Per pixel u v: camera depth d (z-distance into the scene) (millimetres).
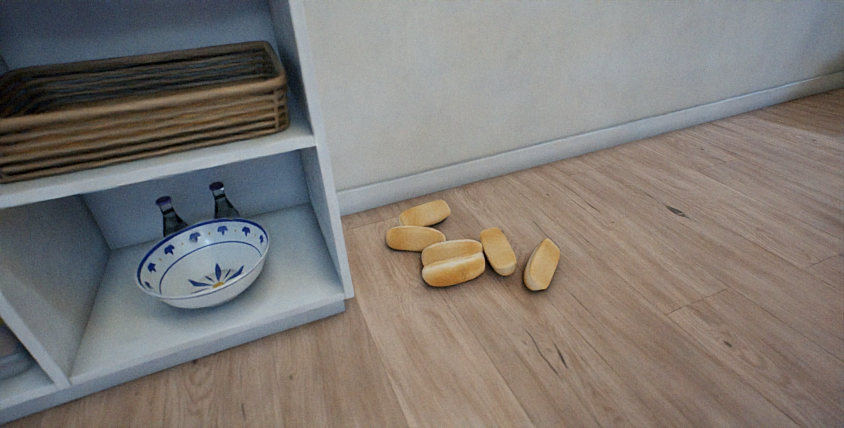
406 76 1184
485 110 1333
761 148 1545
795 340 861
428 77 1210
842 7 1762
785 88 1854
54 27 840
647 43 1459
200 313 879
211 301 823
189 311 885
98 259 989
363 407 778
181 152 696
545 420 744
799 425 724
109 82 869
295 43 668
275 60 794
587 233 1176
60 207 885
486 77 1281
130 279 975
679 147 1579
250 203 1156
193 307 827
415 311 967
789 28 1701
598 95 1482
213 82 939
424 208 1208
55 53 858
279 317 878
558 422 740
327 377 833
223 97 670
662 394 775
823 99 1899
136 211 1052
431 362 853
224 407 789
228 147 705
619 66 1458
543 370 826
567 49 1345
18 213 746
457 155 1370
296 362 865
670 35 1482
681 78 1600
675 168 1451
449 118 1297
